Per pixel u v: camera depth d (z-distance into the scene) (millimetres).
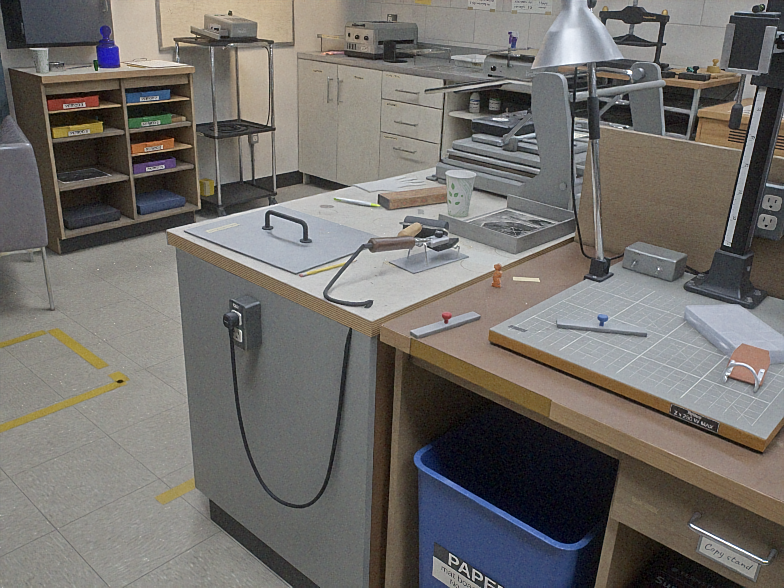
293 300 1454
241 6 4419
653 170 1584
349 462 1470
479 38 4608
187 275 1712
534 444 1614
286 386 1552
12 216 2894
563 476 1580
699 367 1136
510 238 1658
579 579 1272
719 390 1072
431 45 4851
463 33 4679
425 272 1537
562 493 1592
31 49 3376
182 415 2432
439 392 1476
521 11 4358
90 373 2659
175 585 1756
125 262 3679
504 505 1709
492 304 1398
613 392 1110
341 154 4811
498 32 4504
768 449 986
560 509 1605
